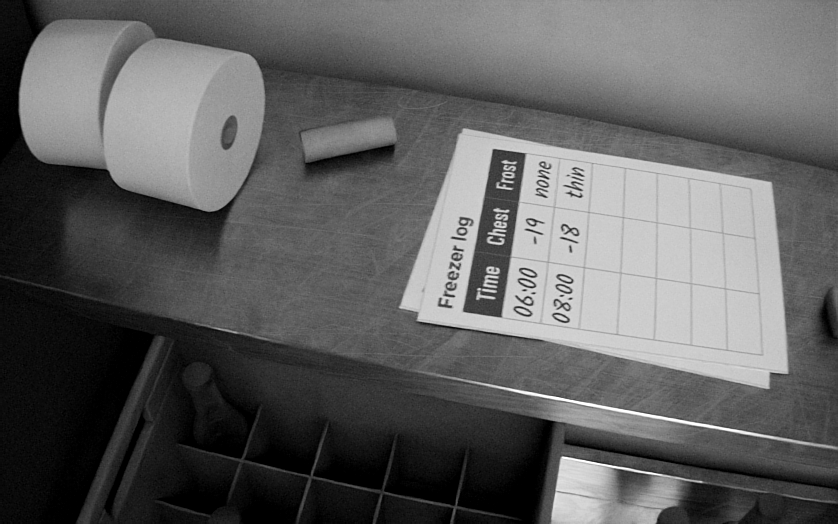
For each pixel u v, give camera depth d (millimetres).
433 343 470
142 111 461
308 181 542
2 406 660
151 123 460
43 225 522
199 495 984
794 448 434
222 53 479
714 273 494
